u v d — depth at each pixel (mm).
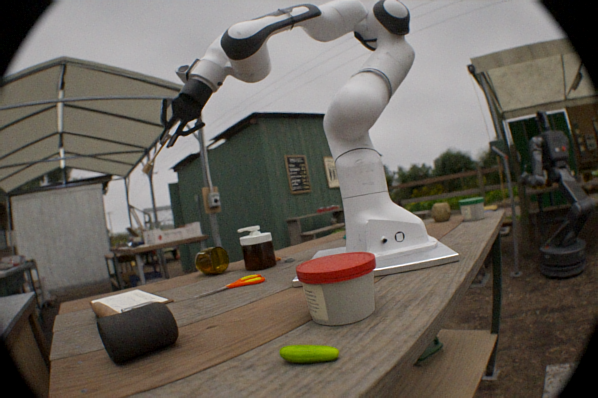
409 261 525
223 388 224
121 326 275
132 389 213
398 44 637
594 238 1942
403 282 456
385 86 627
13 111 1622
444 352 983
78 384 202
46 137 2669
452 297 346
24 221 4284
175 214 6001
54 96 2009
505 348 1132
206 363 279
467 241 630
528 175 1838
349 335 306
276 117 4166
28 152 2678
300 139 4302
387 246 614
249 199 4144
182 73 631
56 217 4930
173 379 242
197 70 612
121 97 2000
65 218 5100
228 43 537
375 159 637
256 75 645
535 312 1325
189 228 2491
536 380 753
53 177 37915
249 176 4075
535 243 2720
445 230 860
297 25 579
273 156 3902
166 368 266
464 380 748
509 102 3758
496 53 1856
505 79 3259
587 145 2725
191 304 533
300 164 4218
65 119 2598
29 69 1316
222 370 261
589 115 2624
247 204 4194
